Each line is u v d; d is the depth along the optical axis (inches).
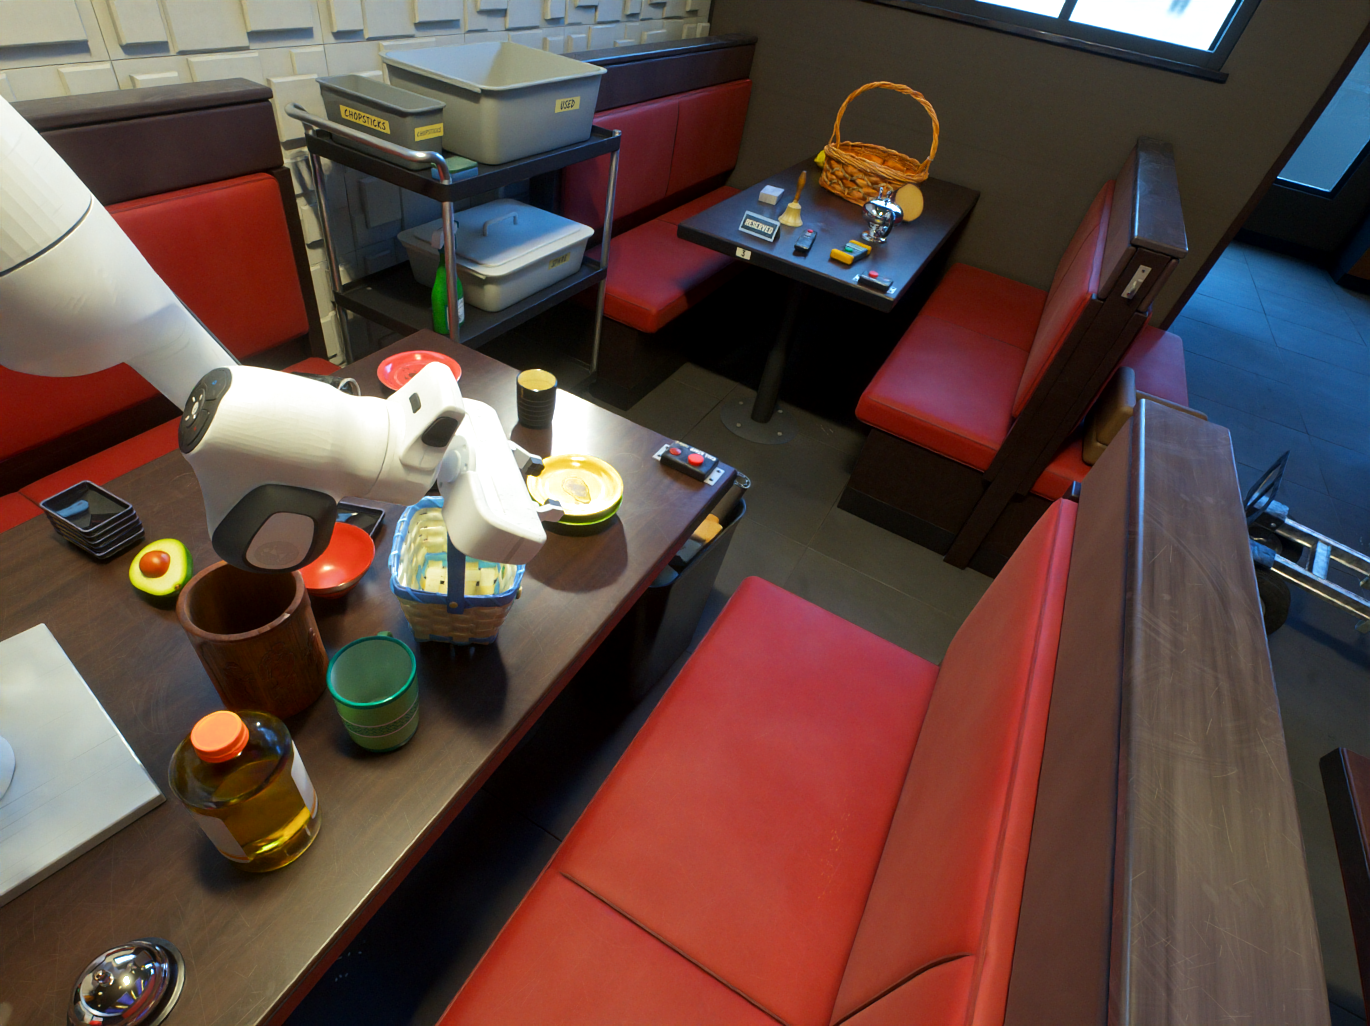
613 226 106.34
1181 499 30.03
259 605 31.09
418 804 28.67
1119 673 23.49
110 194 49.50
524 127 66.43
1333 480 119.55
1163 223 64.74
